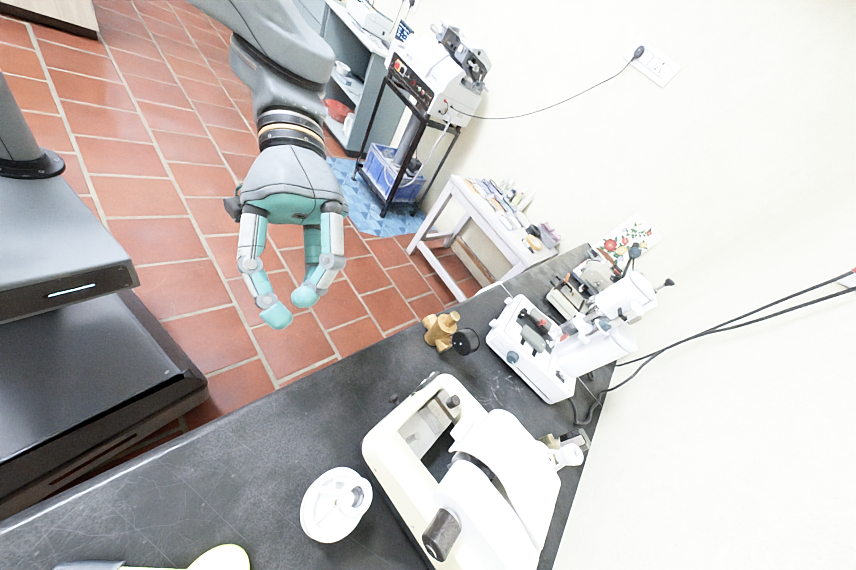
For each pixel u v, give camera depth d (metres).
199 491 0.254
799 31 1.006
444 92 1.472
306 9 2.071
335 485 0.261
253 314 1.136
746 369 0.474
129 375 0.656
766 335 0.518
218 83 1.956
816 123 1.032
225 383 0.949
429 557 0.282
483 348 0.582
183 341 0.957
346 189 2.009
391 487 0.288
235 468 0.275
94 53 1.518
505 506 0.261
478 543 0.246
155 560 0.220
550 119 1.599
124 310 0.724
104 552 0.210
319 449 0.322
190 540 0.235
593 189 1.549
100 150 1.206
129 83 1.521
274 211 0.243
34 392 0.567
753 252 0.939
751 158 1.154
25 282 0.358
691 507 0.332
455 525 0.241
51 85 1.269
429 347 0.504
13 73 1.206
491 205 1.545
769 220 1.139
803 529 0.250
